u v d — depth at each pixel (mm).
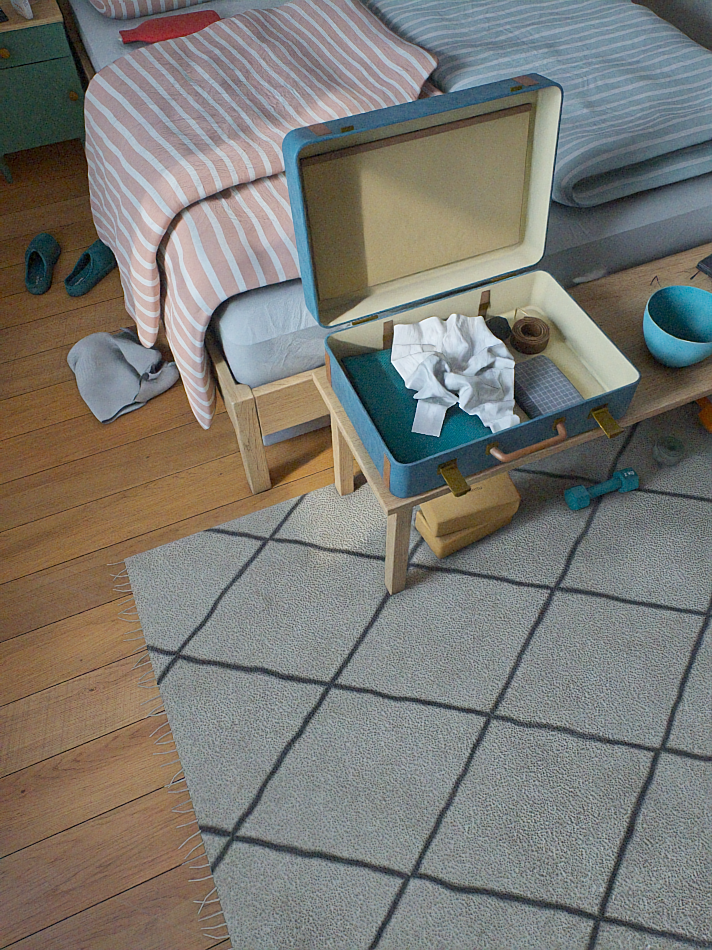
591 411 1416
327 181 1349
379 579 1781
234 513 1901
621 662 1655
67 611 1741
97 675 1648
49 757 1546
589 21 2129
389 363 1546
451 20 2145
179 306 1610
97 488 1949
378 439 1337
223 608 1738
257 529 1866
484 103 1383
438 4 2201
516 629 1703
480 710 1593
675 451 1959
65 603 1753
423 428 1428
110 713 1598
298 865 1419
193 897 1392
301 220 1322
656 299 1573
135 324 2320
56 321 2330
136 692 1625
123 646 1689
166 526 1879
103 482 1961
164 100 1885
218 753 1542
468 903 1380
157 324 1832
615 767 1522
